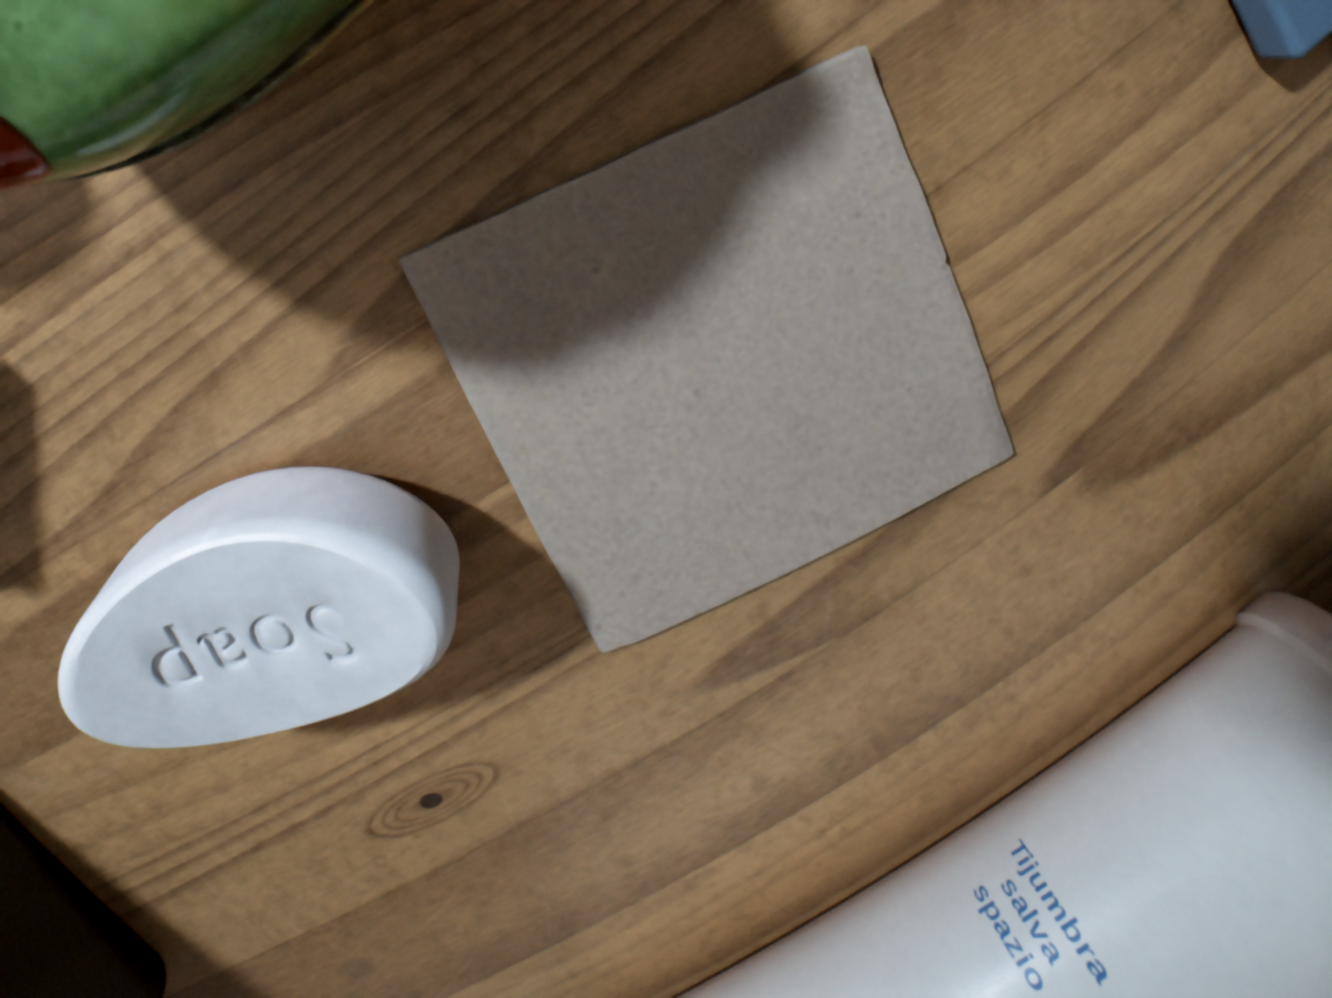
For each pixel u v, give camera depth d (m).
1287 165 0.161
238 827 0.166
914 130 0.158
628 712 0.166
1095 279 0.162
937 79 0.157
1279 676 0.144
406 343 0.158
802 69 0.156
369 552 0.130
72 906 0.160
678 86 0.156
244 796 0.166
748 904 0.172
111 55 0.076
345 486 0.146
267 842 0.167
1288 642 0.149
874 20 0.156
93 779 0.164
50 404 0.157
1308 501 0.169
